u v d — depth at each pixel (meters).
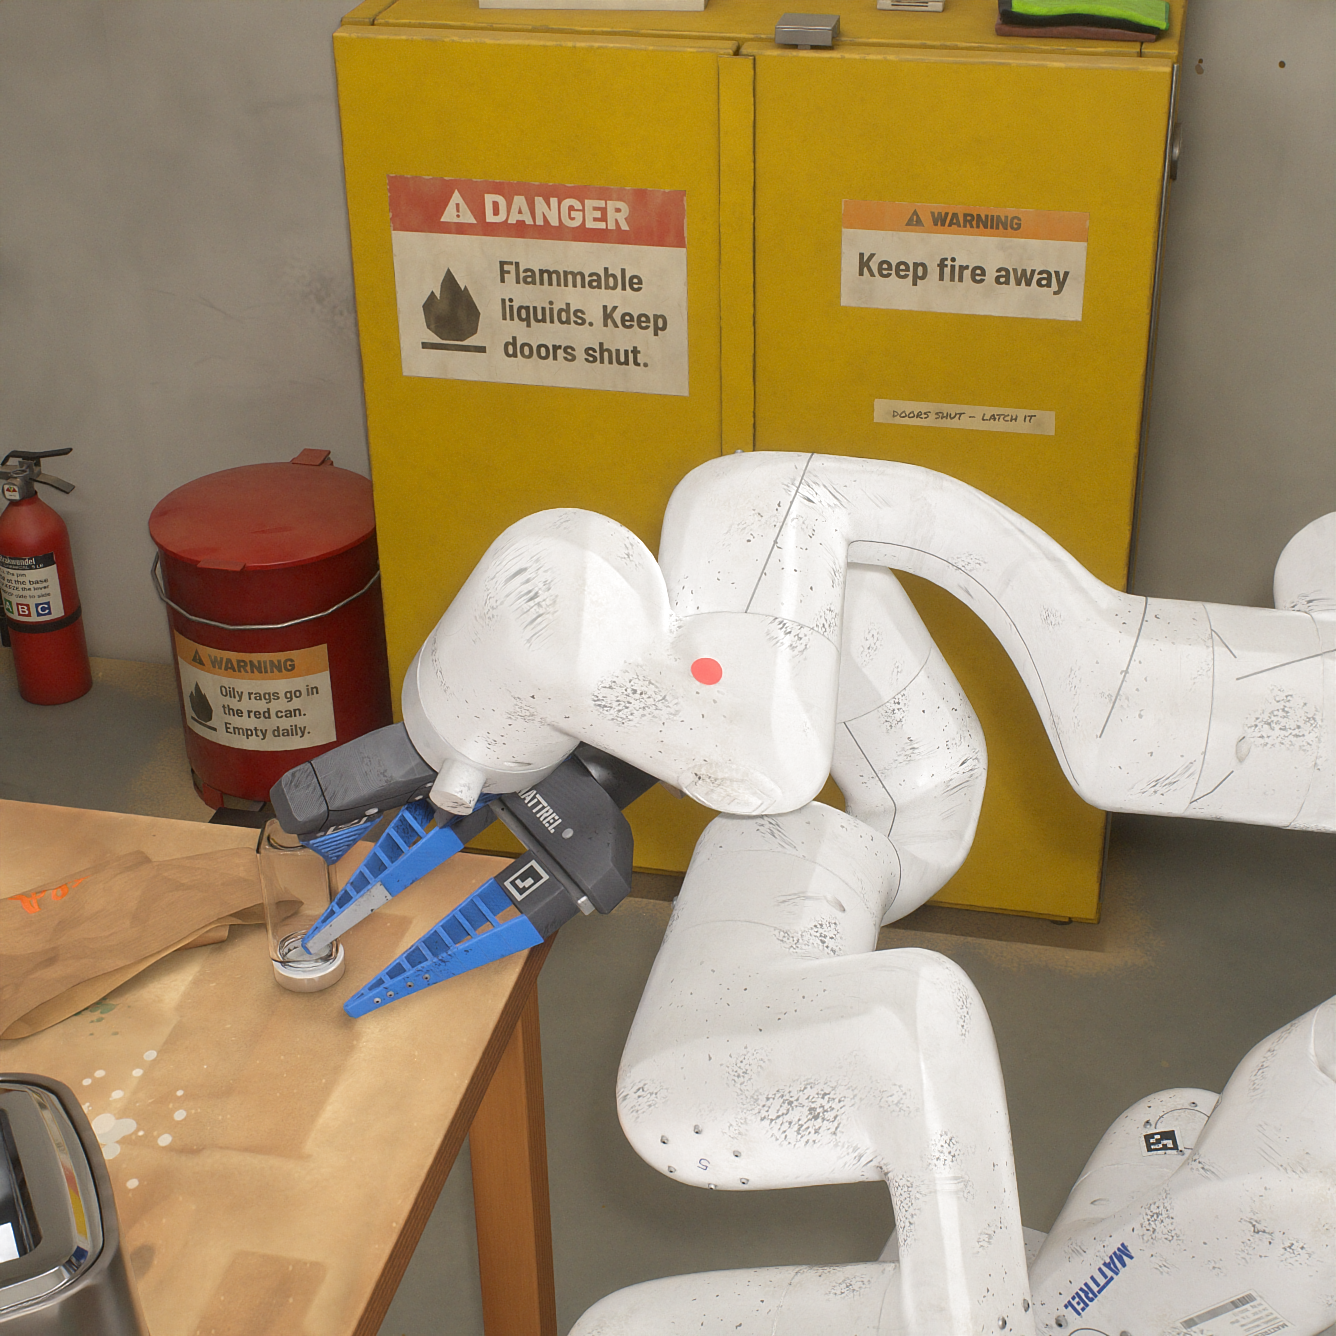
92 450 3.413
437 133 2.534
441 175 2.557
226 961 1.483
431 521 2.777
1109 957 2.885
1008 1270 0.836
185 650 3.100
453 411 2.697
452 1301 2.397
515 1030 1.560
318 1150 1.326
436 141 2.539
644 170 2.502
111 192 3.200
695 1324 0.857
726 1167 0.868
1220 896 2.994
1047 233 2.436
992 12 2.505
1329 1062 1.052
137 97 3.121
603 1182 2.548
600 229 2.546
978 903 2.868
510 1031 1.461
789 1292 0.853
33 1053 1.406
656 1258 2.446
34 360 3.359
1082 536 2.596
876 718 1.065
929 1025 0.839
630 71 2.452
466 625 0.867
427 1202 1.316
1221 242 2.889
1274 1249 1.003
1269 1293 1.015
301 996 1.450
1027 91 2.369
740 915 0.912
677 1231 2.480
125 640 3.568
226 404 3.323
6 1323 0.919
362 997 1.089
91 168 3.188
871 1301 0.832
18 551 3.343
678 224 2.523
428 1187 1.315
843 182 2.459
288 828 0.985
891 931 2.941
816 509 0.900
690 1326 0.857
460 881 1.556
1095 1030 2.762
